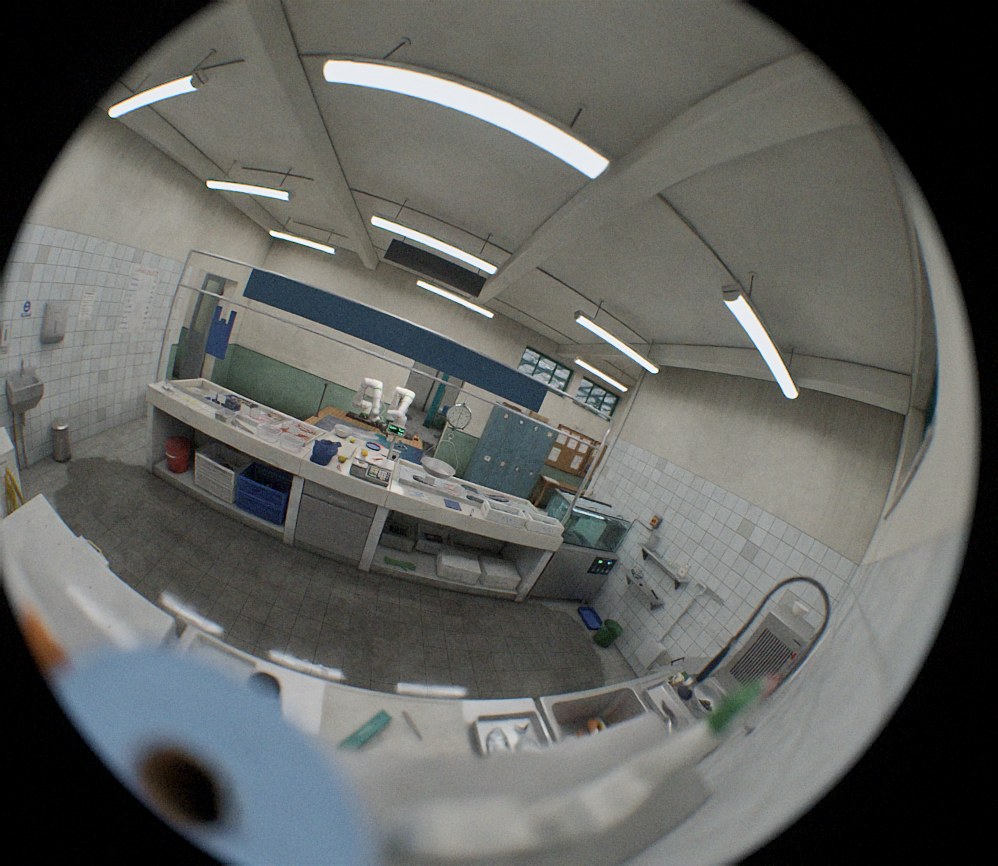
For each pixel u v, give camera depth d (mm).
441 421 9540
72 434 955
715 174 669
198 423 1750
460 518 2431
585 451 6141
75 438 1006
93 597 269
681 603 2126
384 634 1844
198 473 1956
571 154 755
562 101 700
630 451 3659
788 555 1344
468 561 2873
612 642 2497
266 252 3818
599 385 5974
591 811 85
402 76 523
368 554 2392
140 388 2052
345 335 4630
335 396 4849
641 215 1237
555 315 3865
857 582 436
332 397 4842
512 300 4049
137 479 1517
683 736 148
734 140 376
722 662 1246
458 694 1548
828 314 786
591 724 991
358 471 2184
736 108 257
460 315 4955
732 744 353
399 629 1957
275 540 2165
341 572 2261
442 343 2157
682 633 1943
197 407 1773
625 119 662
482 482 5403
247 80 491
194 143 974
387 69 491
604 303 2713
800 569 1189
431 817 75
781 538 1465
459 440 5524
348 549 2341
